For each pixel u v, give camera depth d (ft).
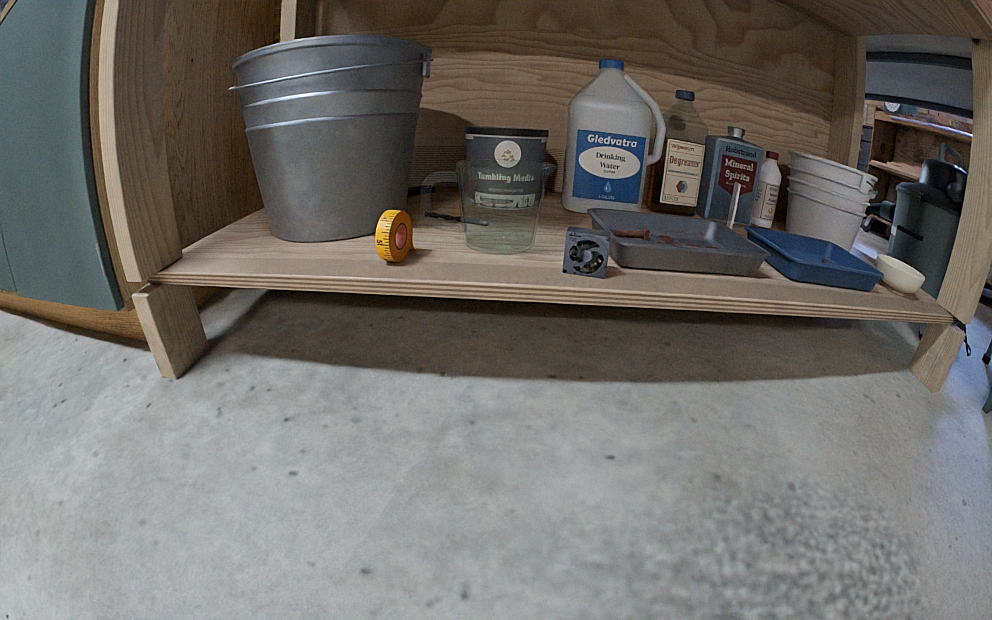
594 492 1.065
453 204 2.188
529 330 1.922
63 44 0.654
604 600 0.745
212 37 1.571
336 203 1.462
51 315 1.591
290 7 1.843
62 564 0.428
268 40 2.151
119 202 0.979
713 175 2.137
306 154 1.313
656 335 1.910
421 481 1.088
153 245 1.187
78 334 1.532
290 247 1.481
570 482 1.103
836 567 0.661
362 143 1.385
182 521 0.784
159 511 0.783
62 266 1.182
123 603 0.461
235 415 1.237
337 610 0.682
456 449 1.217
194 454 1.027
